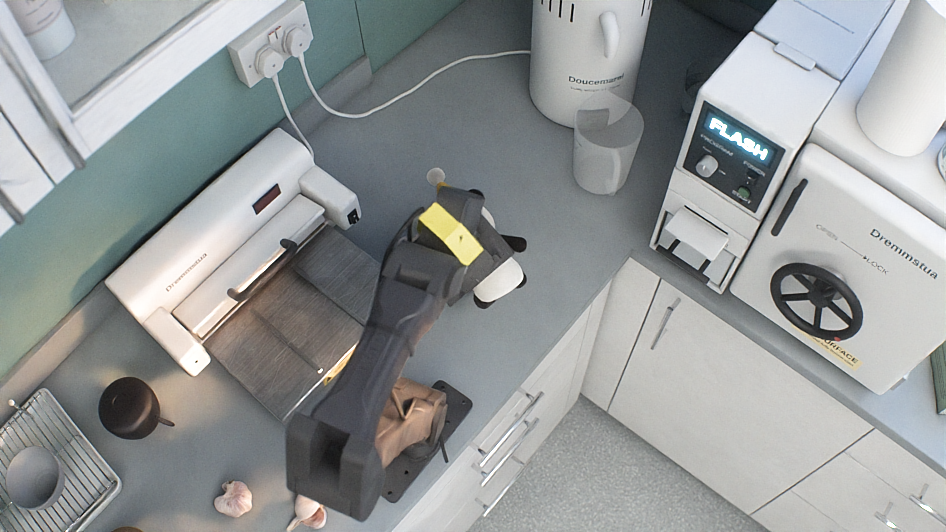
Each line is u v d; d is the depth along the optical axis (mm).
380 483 800
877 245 900
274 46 1191
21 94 563
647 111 1453
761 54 971
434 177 1129
